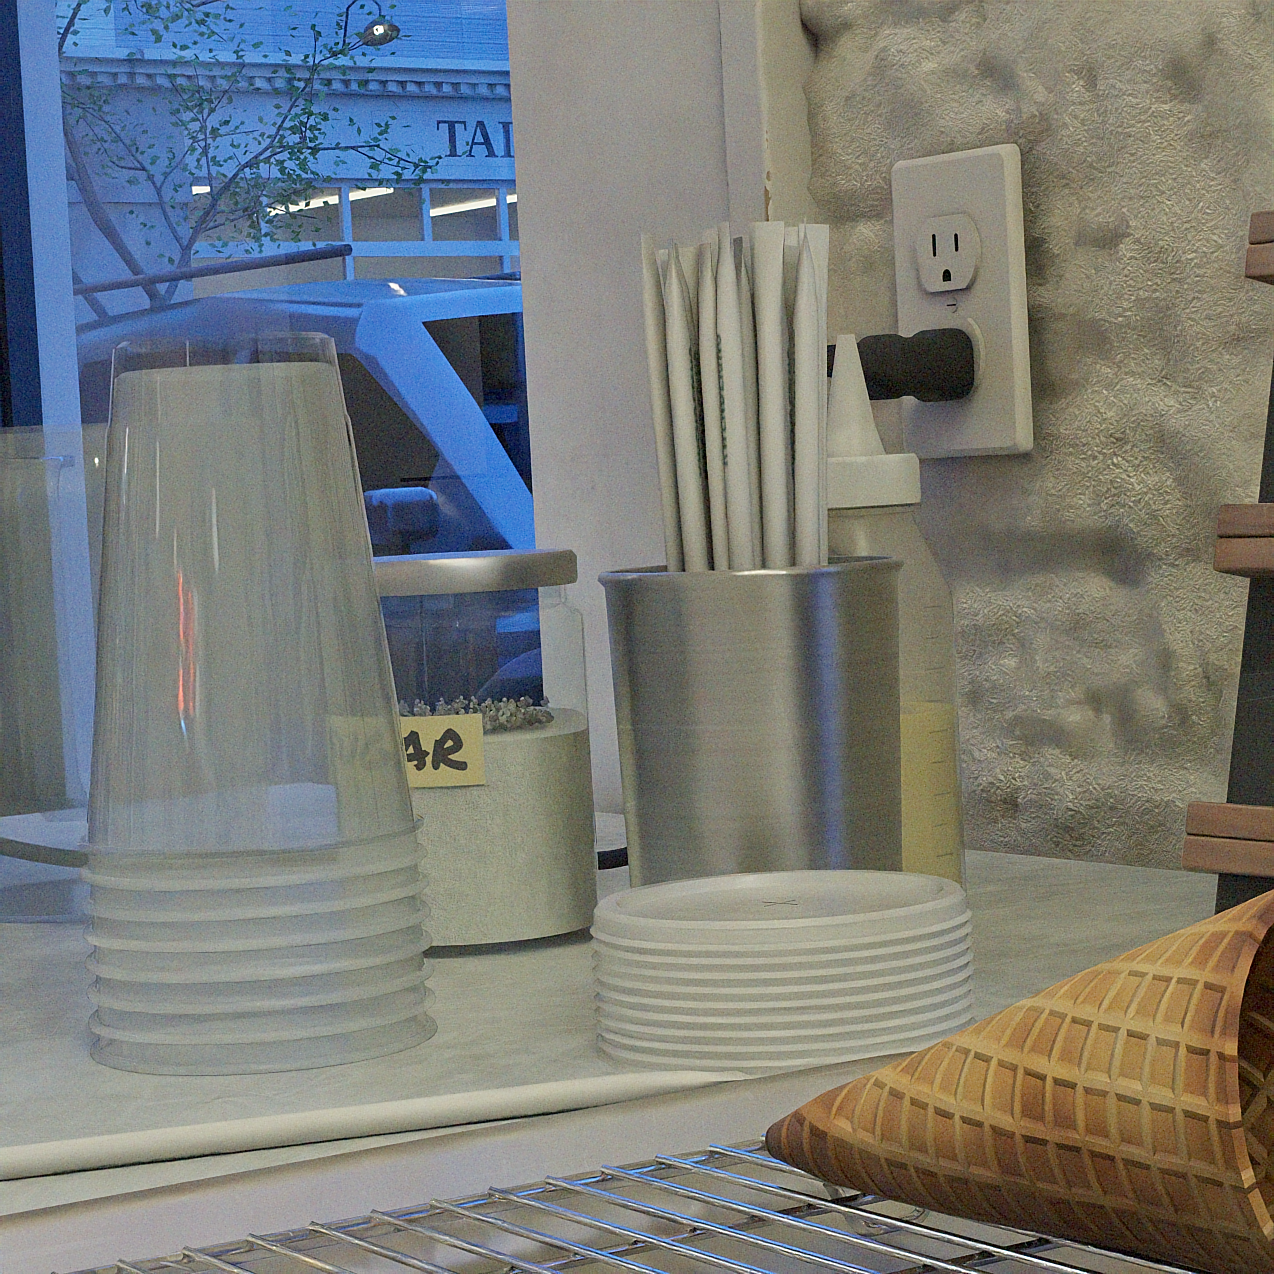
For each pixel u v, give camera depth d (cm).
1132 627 118.5
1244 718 76.2
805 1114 58.7
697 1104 64.7
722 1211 63.9
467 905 101.3
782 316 94.4
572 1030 87.6
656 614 93.7
